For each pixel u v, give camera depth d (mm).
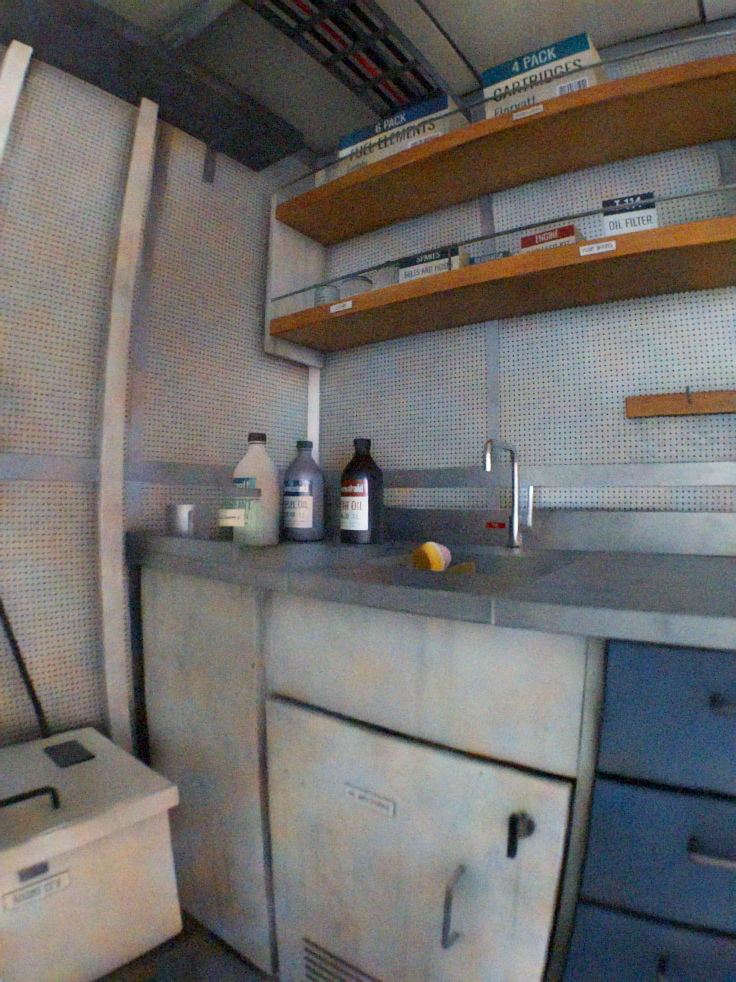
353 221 1276
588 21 872
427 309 1072
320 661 715
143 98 908
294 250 1318
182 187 1070
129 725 920
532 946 493
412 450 1251
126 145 945
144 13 852
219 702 823
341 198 1164
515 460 986
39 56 748
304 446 1223
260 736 775
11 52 690
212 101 961
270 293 1254
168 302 1060
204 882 869
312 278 1377
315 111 1238
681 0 759
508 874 518
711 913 386
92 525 932
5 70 690
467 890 547
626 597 503
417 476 1237
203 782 856
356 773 650
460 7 877
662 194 902
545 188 1050
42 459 848
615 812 456
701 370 875
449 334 1195
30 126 774
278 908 743
